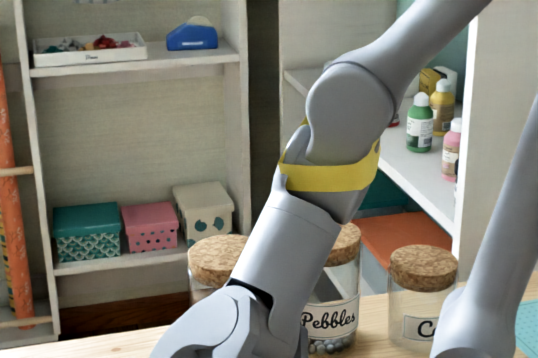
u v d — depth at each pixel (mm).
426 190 1293
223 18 2133
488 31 1058
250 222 2170
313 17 1920
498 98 1097
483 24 1053
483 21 1051
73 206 2197
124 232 2265
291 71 1928
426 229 1709
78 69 1916
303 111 1997
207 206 2140
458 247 1168
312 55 1953
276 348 670
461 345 684
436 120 1504
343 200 687
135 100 2183
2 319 2212
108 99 2164
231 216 2171
